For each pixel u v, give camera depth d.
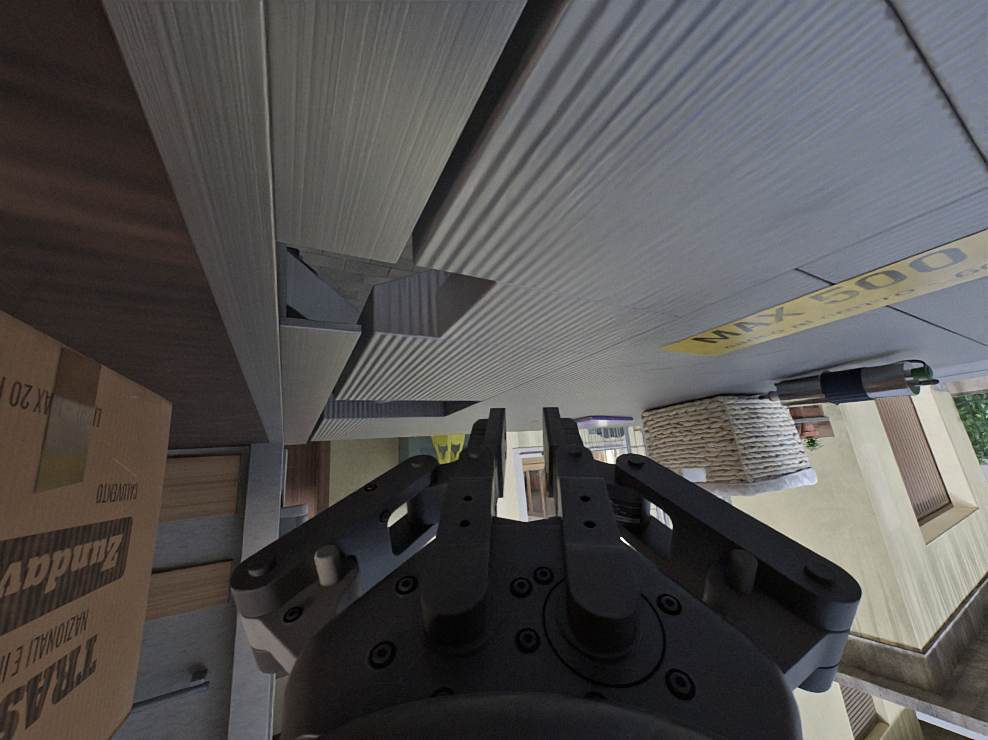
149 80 0.092
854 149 0.137
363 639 0.065
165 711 0.740
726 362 0.484
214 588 0.811
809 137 0.130
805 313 0.316
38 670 0.224
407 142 0.116
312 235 0.155
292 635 0.072
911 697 2.882
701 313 0.294
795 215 0.175
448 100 0.104
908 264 0.239
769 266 0.224
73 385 0.246
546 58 0.096
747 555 0.077
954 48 0.103
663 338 0.351
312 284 0.541
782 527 3.845
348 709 0.054
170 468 0.827
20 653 0.210
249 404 0.462
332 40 0.087
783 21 0.093
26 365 0.208
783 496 3.850
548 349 0.353
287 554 0.083
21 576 0.209
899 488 3.688
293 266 0.535
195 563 0.819
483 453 0.121
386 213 0.146
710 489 0.791
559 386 0.538
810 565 0.073
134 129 0.104
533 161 0.129
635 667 0.058
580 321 0.286
